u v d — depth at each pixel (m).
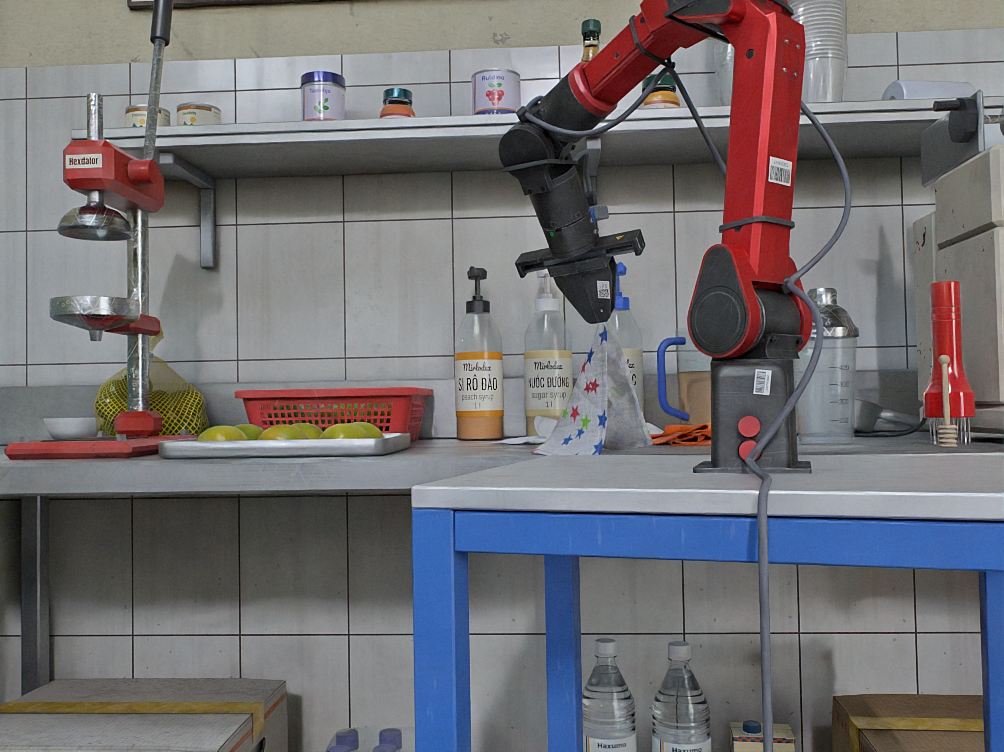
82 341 1.663
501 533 0.621
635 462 0.851
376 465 1.054
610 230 1.613
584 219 0.978
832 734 1.416
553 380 1.499
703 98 1.611
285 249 1.646
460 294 1.625
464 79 1.637
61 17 1.688
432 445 1.364
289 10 1.663
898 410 1.559
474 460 1.048
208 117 1.539
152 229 1.662
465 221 1.629
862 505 0.548
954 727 1.258
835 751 1.397
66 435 1.523
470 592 1.608
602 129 0.872
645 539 0.590
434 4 1.648
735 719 1.575
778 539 0.564
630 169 1.615
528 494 0.614
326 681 1.618
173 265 1.657
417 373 1.625
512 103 1.502
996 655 0.829
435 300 1.628
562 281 1.032
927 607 1.562
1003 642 0.828
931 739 1.220
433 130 1.428
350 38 1.655
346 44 1.655
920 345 1.346
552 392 1.498
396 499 1.621
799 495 0.559
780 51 0.717
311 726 1.617
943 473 0.669
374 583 1.619
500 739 1.597
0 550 1.660
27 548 1.597
